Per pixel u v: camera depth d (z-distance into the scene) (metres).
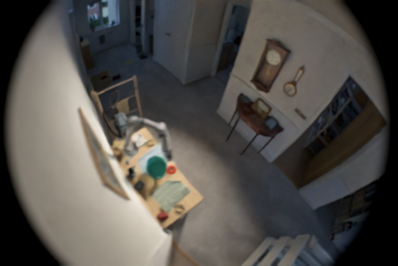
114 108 1.481
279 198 1.989
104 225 0.200
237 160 2.346
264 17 1.296
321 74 1.132
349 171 1.137
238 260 1.352
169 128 2.532
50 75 0.240
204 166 2.209
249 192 2.027
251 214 1.811
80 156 0.311
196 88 3.286
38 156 0.107
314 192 1.765
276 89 1.731
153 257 0.254
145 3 2.832
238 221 1.736
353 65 0.746
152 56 4.001
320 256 0.735
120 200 0.486
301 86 1.418
